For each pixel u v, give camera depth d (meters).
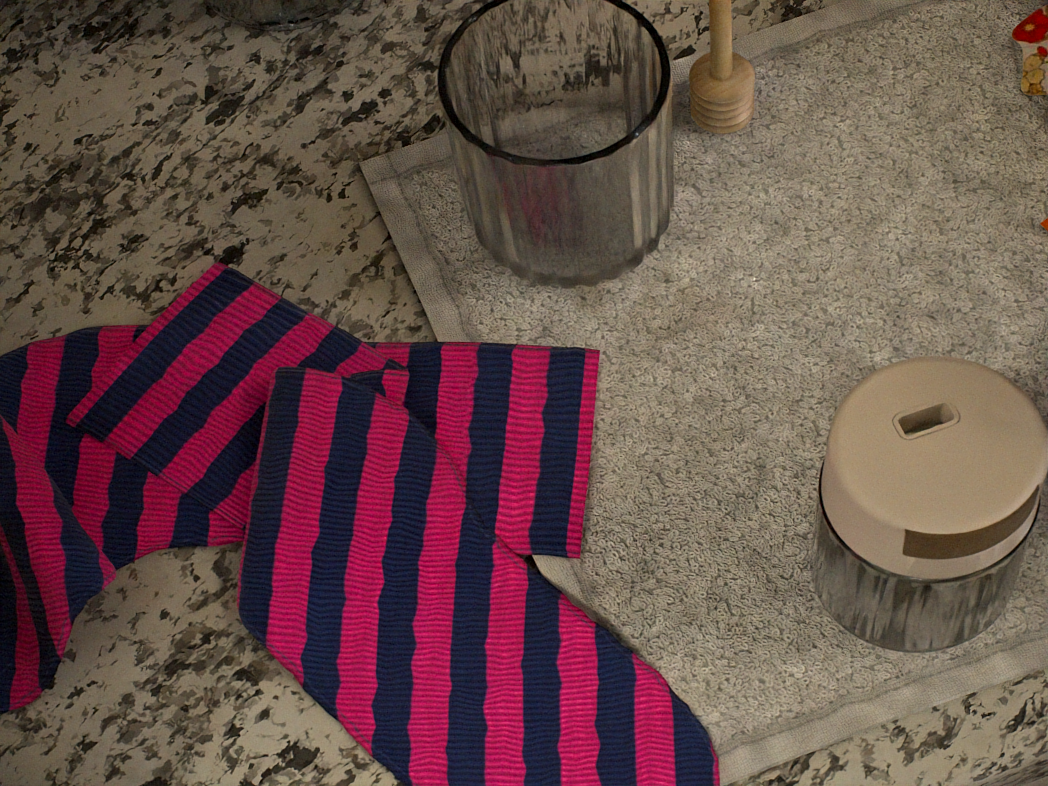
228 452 0.863
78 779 0.827
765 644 0.827
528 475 0.851
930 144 0.894
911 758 0.813
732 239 0.884
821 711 0.817
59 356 0.884
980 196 0.885
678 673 0.825
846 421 0.734
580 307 0.877
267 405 0.855
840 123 0.899
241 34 0.933
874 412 0.735
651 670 0.822
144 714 0.834
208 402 0.870
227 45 0.931
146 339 0.881
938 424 0.748
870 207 0.885
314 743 0.827
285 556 0.836
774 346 0.867
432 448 0.855
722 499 0.847
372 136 0.913
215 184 0.909
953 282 0.872
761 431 0.855
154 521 0.857
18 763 0.831
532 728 0.821
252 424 0.866
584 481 0.849
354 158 0.910
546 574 0.840
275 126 0.917
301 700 0.833
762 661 0.824
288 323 0.882
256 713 0.832
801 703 0.818
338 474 0.843
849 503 0.730
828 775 0.813
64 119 0.923
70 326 0.891
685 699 0.821
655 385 0.864
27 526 0.825
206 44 0.932
